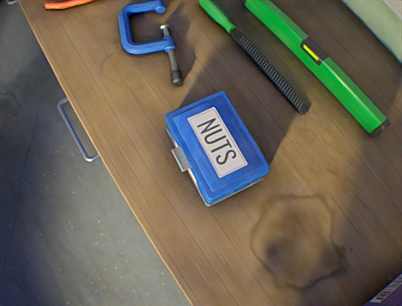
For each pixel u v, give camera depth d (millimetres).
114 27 703
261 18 711
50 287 1348
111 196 1490
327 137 636
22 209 1452
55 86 1661
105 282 1368
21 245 1399
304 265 557
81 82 656
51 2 725
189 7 727
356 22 736
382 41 719
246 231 573
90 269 1383
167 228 570
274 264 556
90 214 1460
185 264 552
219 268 551
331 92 669
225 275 548
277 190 598
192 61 679
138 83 659
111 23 706
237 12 727
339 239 573
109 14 715
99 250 1411
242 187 578
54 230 1429
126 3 726
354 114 644
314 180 607
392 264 559
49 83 1666
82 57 675
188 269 549
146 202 583
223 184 542
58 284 1354
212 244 564
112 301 1343
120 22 685
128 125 629
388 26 680
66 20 707
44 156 1538
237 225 576
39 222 1437
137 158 609
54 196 1479
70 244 1413
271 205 589
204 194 551
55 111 1616
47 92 1649
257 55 677
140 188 591
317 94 666
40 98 1637
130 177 597
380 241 573
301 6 742
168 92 654
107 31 699
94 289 1356
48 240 1413
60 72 662
